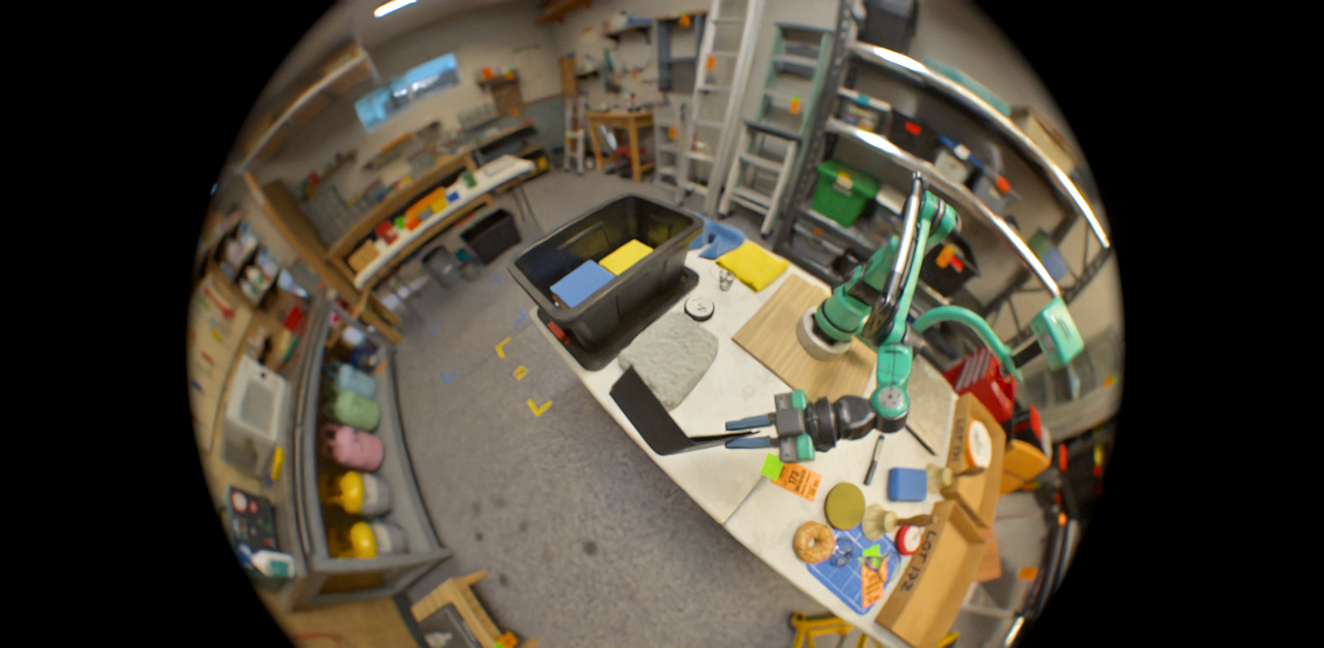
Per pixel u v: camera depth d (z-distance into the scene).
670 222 0.576
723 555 0.852
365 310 1.204
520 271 0.456
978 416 0.358
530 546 0.884
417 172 2.003
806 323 0.522
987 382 0.538
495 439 1.169
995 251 0.678
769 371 0.528
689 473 0.429
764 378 0.520
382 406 1.105
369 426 0.949
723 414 0.485
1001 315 0.798
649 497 1.014
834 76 0.682
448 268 1.757
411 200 2.172
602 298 0.407
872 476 0.363
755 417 0.263
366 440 0.824
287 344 0.541
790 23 0.669
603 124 2.257
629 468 1.088
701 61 1.162
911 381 0.453
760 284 0.638
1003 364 0.174
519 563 0.833
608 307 0.475
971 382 0.657
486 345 1.508
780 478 0.407
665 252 0.461
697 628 0.670
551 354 1.442
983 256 0.784
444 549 0.775
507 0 0.948
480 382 1.359
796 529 0.352
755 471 0.420
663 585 0.795
